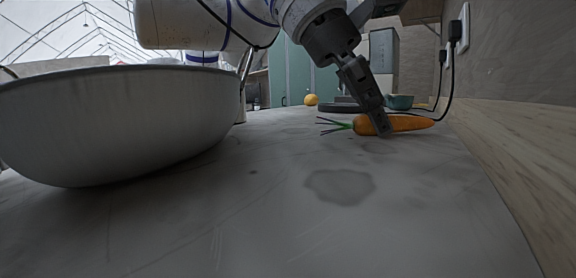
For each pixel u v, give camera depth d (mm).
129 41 8509
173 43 196
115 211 68
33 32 3185
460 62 255
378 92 153
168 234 59
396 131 203
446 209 64
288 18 177
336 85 1148
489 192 67
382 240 55
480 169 93
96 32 7350
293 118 375
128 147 71
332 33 165
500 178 64
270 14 208
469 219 54
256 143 193
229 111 140
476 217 53
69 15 4394
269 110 589
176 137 93
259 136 224
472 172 91
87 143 55
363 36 630
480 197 65
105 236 51
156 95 76
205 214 74
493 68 114
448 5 345
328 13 160
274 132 244
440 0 413
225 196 90
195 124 103
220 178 111
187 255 50
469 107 144
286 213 76
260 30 242
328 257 51
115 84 58
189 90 93
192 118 99
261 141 200
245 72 191
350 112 425
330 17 161
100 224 57
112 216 64
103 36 8072
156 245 53
